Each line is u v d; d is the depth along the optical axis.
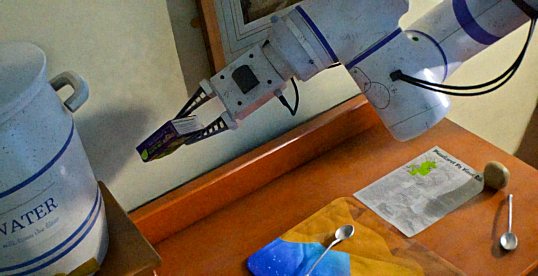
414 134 0.868
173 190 1.136
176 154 1.101
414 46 0.871
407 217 1.050
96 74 0.948
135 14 0.934
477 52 0.908
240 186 1.148
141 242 0.849
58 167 0.701
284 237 1.063
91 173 0.791
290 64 0.871
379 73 0.854
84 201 0.755
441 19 0.900
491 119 1.587
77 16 0.887
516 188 1.055
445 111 0.860
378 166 1.168
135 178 1.079
